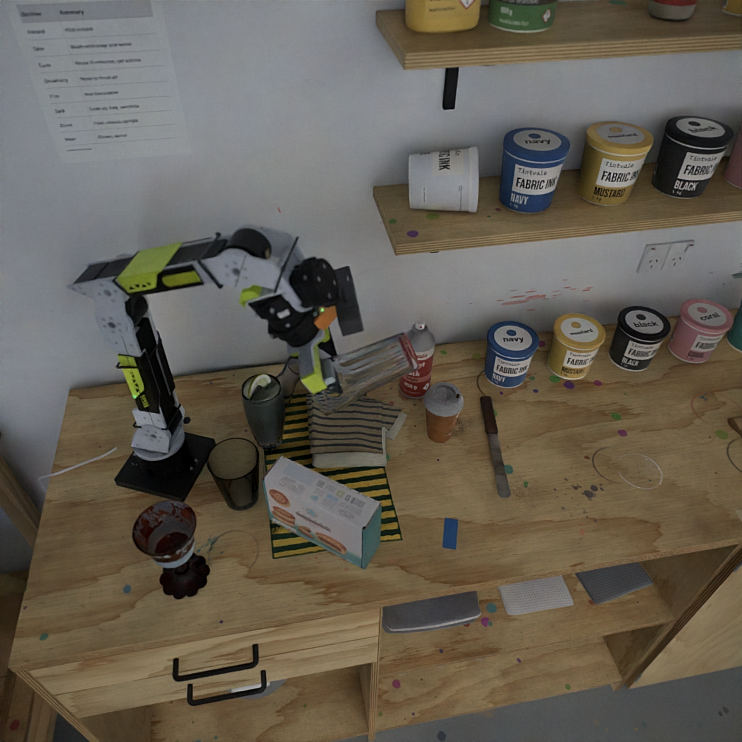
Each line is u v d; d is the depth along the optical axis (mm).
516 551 1070
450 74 1020
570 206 1100
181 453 1145
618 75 1086
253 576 1035
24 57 902
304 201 1148
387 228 1061
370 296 1336
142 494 1150
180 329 1305
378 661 1246
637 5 967
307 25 941
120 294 850
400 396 1331
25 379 1323
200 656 1029
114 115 980
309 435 1221
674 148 1073
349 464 1183
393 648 1344
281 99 1011
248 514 1120
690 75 1111
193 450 1205
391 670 1312
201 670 1070
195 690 1128
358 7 936
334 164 1107
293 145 1069
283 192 1128
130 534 1091
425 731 1660
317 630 1041
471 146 1131
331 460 1182
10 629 1573
